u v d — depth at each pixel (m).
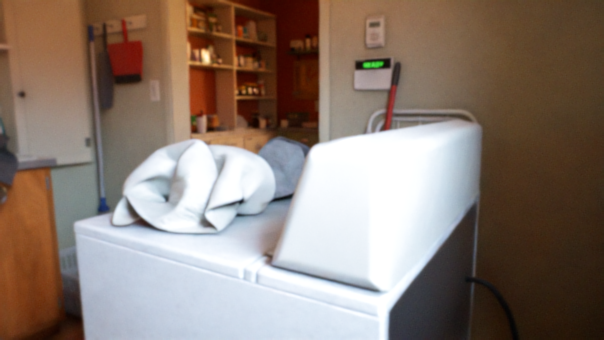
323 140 1.795
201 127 3.484
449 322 0.807
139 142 2.464
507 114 1.418
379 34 1.589
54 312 1.991
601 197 1.310
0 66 2.156
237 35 4.040
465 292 0.955
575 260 1.370
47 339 2.038
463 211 0.834
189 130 2.390
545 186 1.387
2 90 2.179
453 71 1.491
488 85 1.437
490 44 1.416
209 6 3.911
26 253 1.862
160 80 2.298
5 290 1.801
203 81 3.963
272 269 0.530
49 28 2.257
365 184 0.439
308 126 4.495
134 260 0.665
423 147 0.541
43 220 1.915
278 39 4.545
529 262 1.444
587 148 1.311
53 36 2.278
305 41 4.268
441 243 0.674
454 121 0.933
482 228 1.511
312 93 4.394
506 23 1.382
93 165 2.697
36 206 1.884
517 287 1.475
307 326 0.500
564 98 1.325
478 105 1.462
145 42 2.321
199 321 0.602
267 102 4.651
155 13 2.248
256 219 0.762
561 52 1.313
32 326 1.909
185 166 0.717
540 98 1.360
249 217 0.775
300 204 0.486
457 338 0.909
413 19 1.539
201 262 0.582
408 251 0.510
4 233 1.780
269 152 1.094
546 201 1.391
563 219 1.372
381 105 1.650
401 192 0.467
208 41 3.977
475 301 1.559
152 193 0.764
